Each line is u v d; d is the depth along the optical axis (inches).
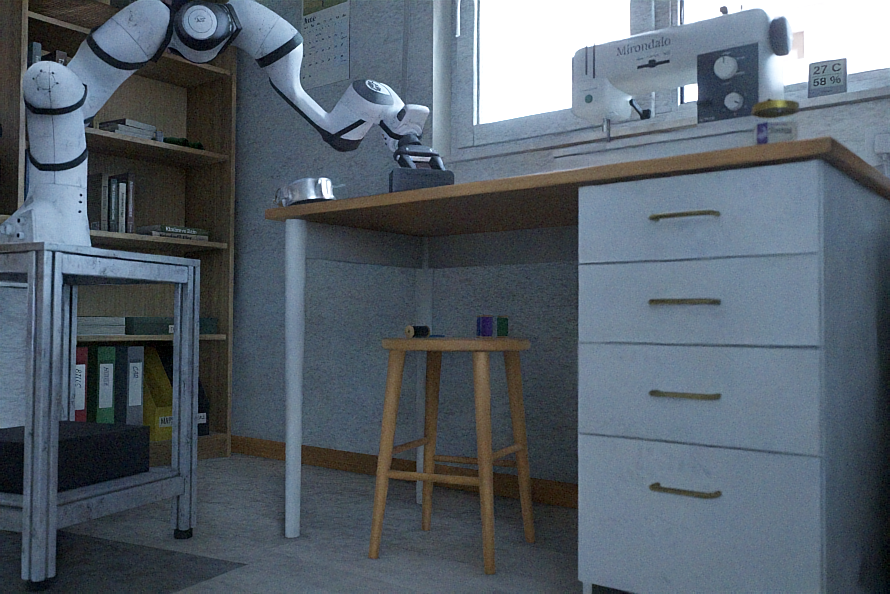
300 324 72.66
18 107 93.85
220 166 117.94
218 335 114.97
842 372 48.18
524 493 70.72
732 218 47.56
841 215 48.53
